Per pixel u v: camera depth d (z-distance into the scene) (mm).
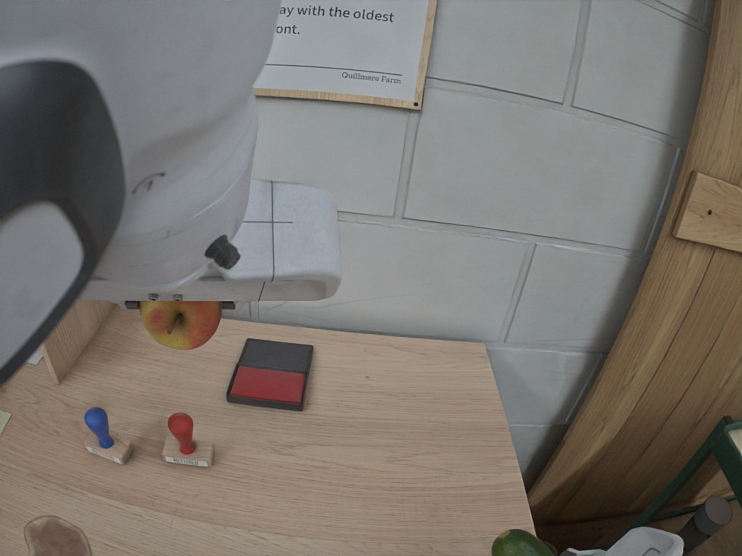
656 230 718
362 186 680
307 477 518
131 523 405
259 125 627
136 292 238
